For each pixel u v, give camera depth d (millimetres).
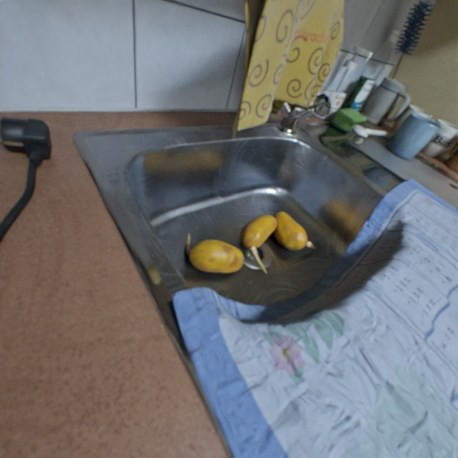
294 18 264
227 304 241
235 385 168
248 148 488
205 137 421
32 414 138
